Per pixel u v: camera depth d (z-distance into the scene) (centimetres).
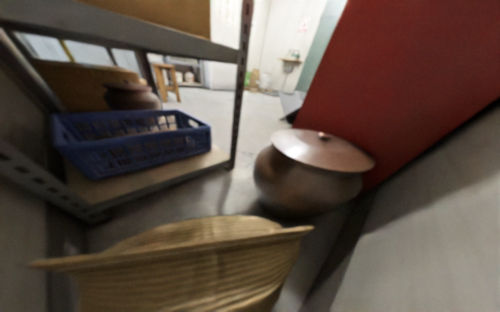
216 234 22.8
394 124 41.5
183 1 28.3
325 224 50.9
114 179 44.5
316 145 32.7
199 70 294.0
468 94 31.4
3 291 16.2
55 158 49.6
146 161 52.8
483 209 16.0
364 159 31.9
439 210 21.1
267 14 332.9
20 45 96.0
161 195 51.9
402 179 41.3
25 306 17.2
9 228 21.2
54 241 26.9
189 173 52.6
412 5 31.1
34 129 49.3
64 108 87.5
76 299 23.6
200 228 24.1
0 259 17.8
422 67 33.9
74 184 40.9
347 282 25.3
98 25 20.5
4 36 94.3
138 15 25.8
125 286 16.3
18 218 23.4
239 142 99.8
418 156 45.3
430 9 29.9
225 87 315.4
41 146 46.2
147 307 15.8
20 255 20.2
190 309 16.4
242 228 24.6
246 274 19.3
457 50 30.0
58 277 23.1
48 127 62.5
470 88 31.0
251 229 24.5
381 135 44.6
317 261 39.9
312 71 323.3
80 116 50.3
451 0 28.1
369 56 38.8
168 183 48.9
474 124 32.4
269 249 21.3
